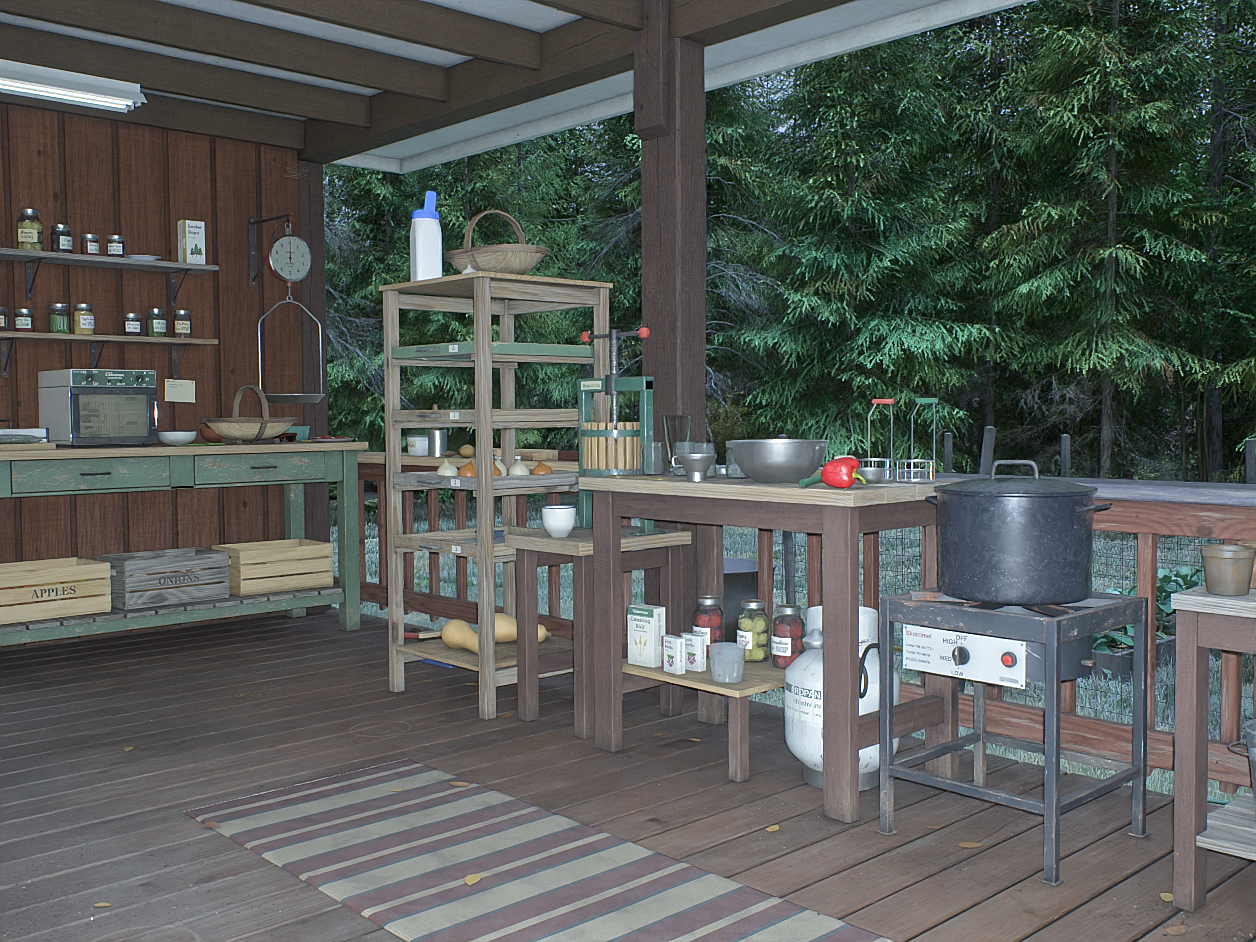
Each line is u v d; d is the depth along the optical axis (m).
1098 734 3.152
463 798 3.084
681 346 4.080
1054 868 2.517
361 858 2.677
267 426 5.221
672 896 2.452
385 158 6.762
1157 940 2.257
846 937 2.260
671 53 4.048
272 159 5.844
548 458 4.900
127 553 5.218
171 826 2.916
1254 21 24.430
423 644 4.305
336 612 6.036
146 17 4.162
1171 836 2.802
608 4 3.973
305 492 6.018
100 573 4.847
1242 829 2.427
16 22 4.423
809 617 3.269
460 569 5.300
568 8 3.872
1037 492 2.610
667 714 3.922
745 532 18.731
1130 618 2.730
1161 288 21.278
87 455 4.677
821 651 3.197
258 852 2.727
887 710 2.805
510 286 3.912
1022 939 2.278
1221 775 2.930
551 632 4.788
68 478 4.666
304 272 5.567
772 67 4.834
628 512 3.428
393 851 2.717
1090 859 2.661
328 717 3.949
